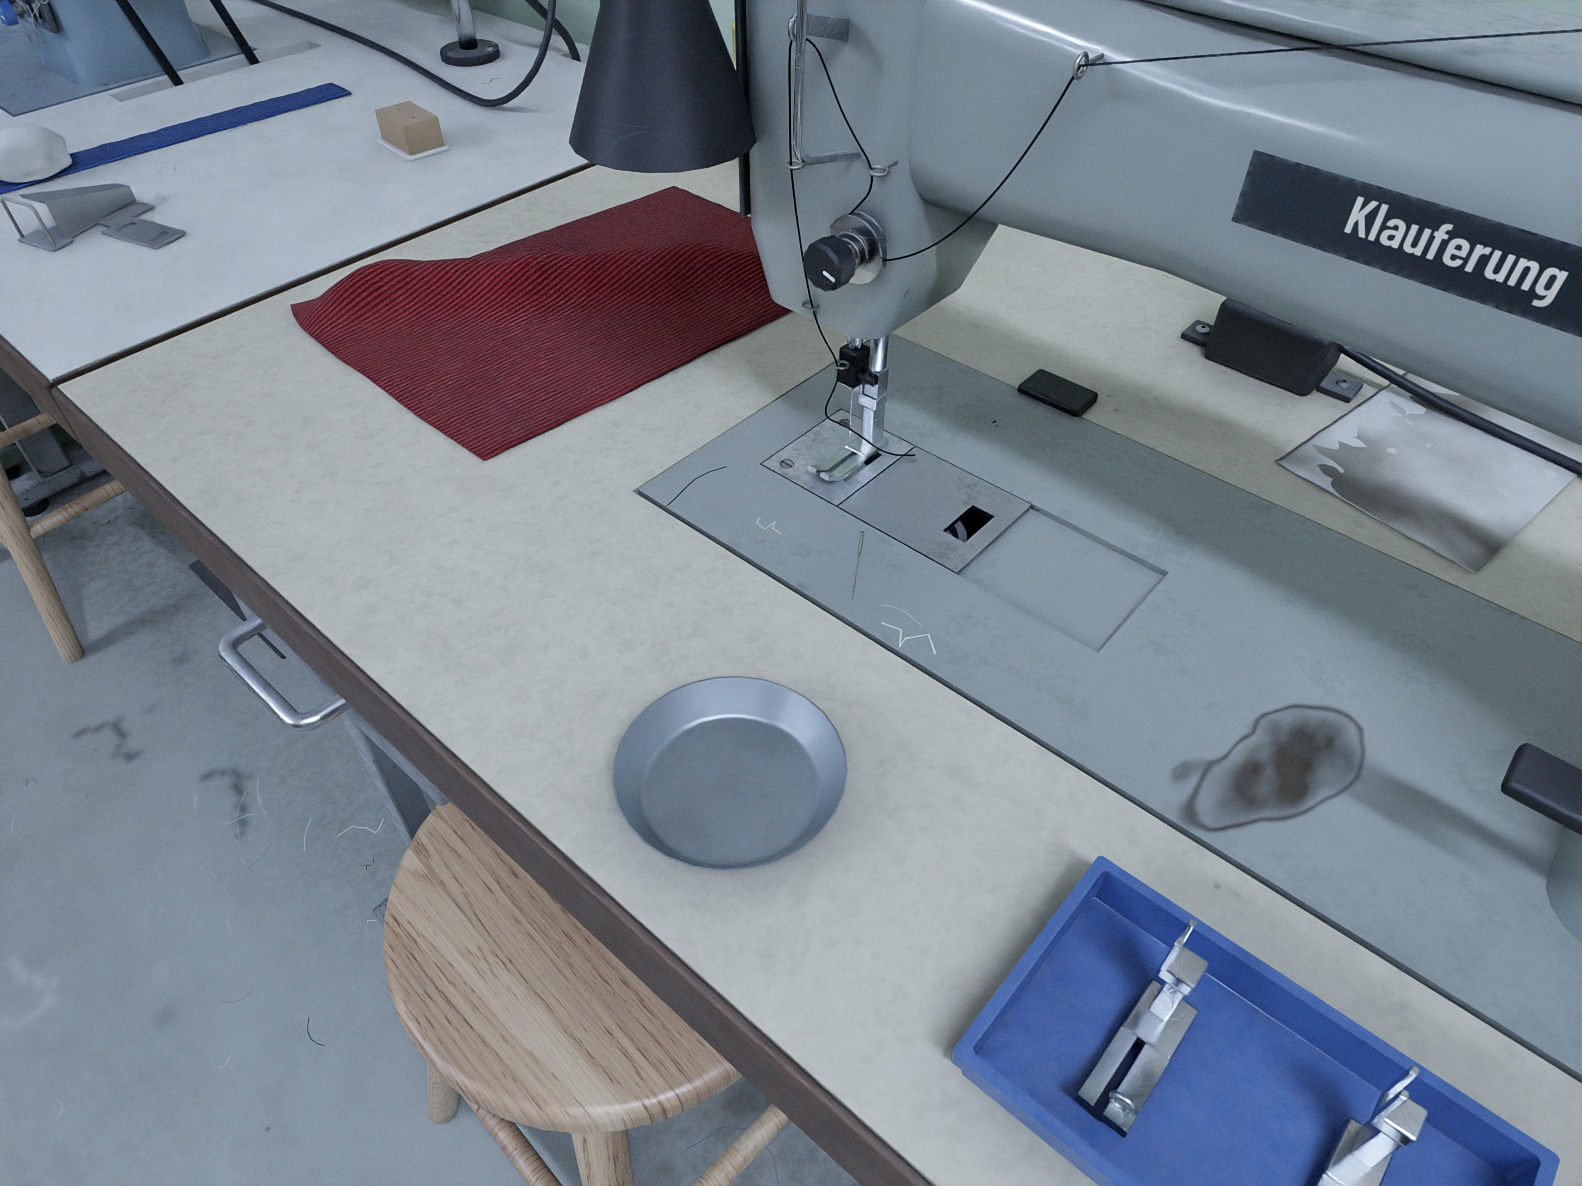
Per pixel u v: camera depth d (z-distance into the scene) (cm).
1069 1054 29.0
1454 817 34.6
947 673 39.1
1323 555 44.0
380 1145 96.3
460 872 67.4
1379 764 36.2
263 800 123.4
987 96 31.0
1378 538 44.9
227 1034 103.4
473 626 40.7
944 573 43.0
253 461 48.2
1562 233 23.2
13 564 152.4
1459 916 32.0
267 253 63.0
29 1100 98.4
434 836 69.2
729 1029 30.4
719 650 39.9
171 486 46.8
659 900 32.4
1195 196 28.6
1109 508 46.1
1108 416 51.3
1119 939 31.5
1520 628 41.0
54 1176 93.7
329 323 55.9
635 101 34.6
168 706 133.5
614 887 32.7
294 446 49.0
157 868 116.7
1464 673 39.2
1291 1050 29.0
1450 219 24.5
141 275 61.0
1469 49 23.4
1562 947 31.3
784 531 44.8
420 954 63.3
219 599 147.6
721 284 59.1
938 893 32.6
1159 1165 26.9
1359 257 26.4
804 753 36.3
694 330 56.3
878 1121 27.8
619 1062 58.8
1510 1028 29.5
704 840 33.8
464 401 51.4
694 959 31.0
